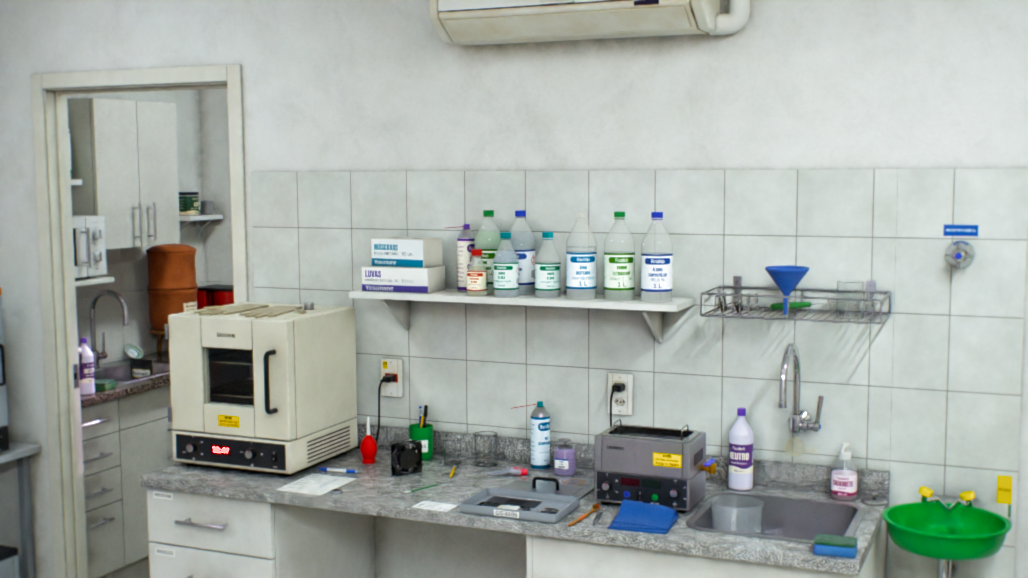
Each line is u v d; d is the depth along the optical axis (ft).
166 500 11.604
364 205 12.557
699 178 11.128
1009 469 10.315
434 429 12.493
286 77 12.815
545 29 11.114
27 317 14.597
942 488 10.548
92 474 15.905
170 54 13.379
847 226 10.646
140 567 17.140
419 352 12.472
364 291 12.029
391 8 12.242
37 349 14.585
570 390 11.847
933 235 10.370
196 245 20.317
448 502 10.646
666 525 9.858
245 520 11.256
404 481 11.367
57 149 14.341
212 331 11.639
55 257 14.375
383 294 11.855
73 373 14.660
